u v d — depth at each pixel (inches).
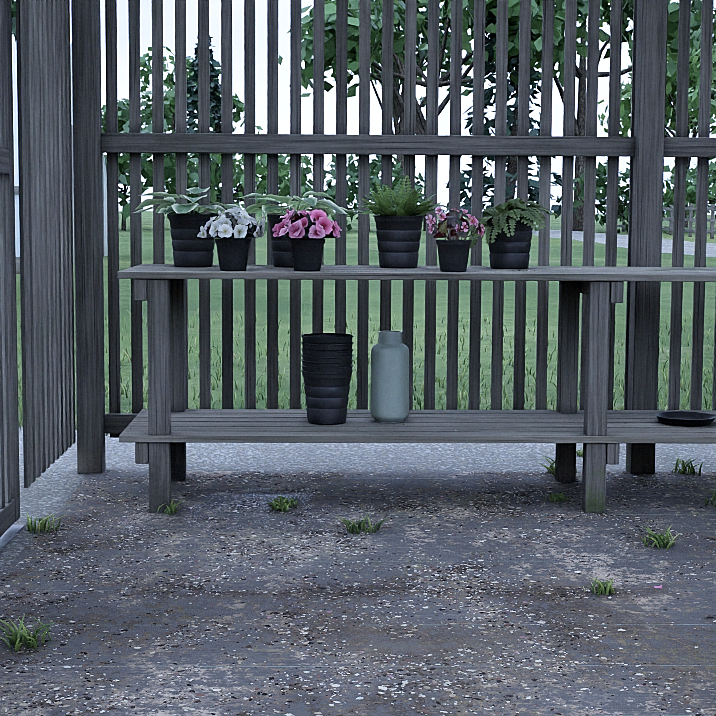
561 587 145.80
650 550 161.88
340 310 208.70
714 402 211.62
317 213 178.98
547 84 206.26
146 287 177.21
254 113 205.51
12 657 121.99
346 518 177.56
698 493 194.65
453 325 209.38
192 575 149.59
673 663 121.55
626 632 130.40
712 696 113.34
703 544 164.94
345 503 186.57
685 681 116.92
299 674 118.08
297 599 140.69
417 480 202.67
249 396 209.59
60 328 192.97
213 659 121.84
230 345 208.76
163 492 179.88
